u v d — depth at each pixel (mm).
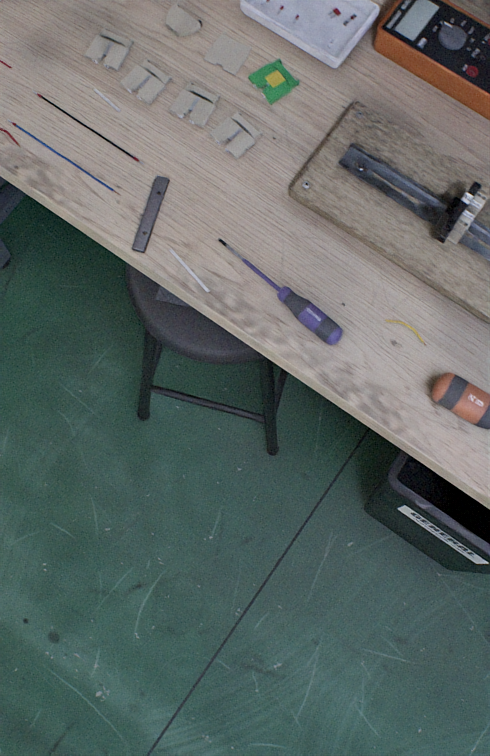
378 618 1761
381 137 1026
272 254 1002
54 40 1072
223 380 1889
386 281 996
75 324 1916
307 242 1007
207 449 1847
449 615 1766
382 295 991
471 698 1723
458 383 928
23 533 1790
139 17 1084
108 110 1048
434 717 1712
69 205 1012
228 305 983
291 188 1005
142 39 1076
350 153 1018
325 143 1022
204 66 1067
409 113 1056
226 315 980
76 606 1753
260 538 1799
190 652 1734
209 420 1864
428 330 981
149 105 1051
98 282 1944
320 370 965
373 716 1710
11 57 1064
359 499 1826
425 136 1048
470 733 1706
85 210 1011
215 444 1850
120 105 1050
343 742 1696
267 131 1045
